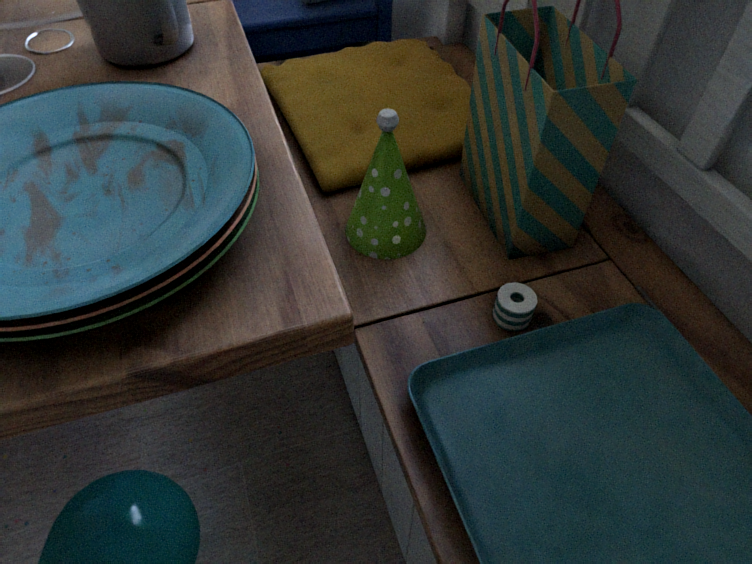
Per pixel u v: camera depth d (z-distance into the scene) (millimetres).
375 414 737
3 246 269
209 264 258
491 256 687
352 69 931
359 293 649
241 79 411
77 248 267
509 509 480
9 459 994
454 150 801
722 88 527
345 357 904
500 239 695
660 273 666
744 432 514
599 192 768
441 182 786
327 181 752
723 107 531
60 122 330
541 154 564
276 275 280
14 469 981
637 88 635
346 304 267
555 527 469
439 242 705
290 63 956
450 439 523
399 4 1396
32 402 235
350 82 904
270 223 306
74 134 326
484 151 691
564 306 633
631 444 519
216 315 263
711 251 641
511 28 644
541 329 578
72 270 254
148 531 731
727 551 456
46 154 318
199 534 818
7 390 237
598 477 498
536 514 477
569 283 657
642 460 508
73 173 307
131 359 247
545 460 509
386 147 610
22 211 286
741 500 483
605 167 786
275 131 365
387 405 551
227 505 937
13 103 328
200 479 967
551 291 649
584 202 637
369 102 861
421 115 832
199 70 420
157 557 727
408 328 614
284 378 1102
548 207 628
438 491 494
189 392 1082
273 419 1042
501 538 464
